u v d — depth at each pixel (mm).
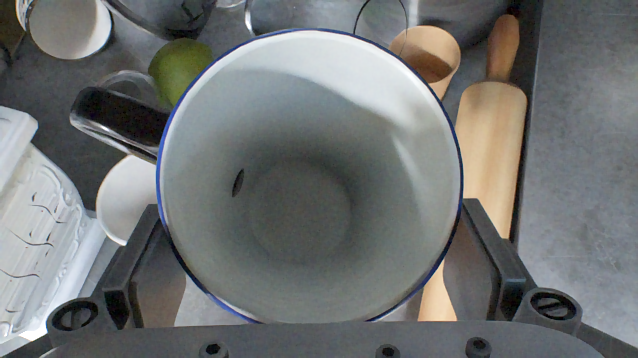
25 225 357
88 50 549
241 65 147
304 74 171
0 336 365
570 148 398
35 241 372
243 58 143
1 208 331
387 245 194
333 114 207
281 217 272
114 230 377
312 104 200
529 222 379
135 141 153
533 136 406
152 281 126
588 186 384
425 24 462
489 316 120
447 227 137
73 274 441
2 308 357
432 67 481
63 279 435
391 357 76
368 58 147
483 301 122
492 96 413
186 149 152
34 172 350
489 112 408
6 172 314
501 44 449
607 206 377
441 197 148
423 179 167
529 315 107
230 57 139
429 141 155
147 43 552
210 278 136
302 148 257
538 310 110
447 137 141
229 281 155
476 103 417
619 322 345
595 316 348
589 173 388
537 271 365
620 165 388
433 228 148
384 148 199
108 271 130
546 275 363
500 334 83
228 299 131
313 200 274
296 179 275
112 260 134
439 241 138
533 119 412
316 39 143
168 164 135
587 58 427
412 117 159
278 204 273
